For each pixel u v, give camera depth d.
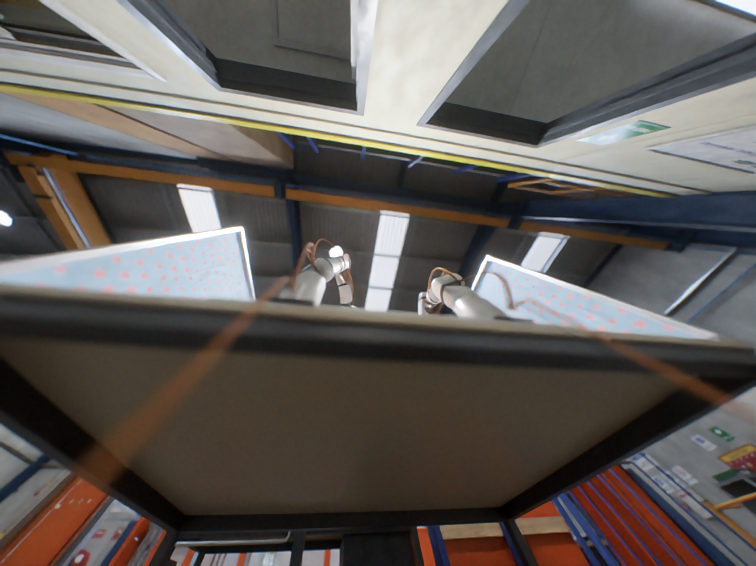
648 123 0.835
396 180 4.095
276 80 0.965
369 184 3.597
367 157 3.829
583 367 0.324
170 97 1.137
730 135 0.819
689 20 1.187
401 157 2.285
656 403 0.490
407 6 0.500
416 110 0.989
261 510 0.763
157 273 0.608
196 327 0.247
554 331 0.350
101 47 0.831
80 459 0.416
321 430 0.468
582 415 0.499
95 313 0.245
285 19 1.103
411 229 4.675
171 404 0.388
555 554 1.182
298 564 0.905
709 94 0.641
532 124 1.123
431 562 1.993
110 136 2.411
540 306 0.344
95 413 0.392
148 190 3.950
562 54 1.240
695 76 0.618
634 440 0.523
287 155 2.927
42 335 0.235
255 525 0.756
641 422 0.514
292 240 4.220
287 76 0.969
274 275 5.158
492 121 1.096
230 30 1.112
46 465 6.090
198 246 0.768
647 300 4.392
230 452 0.504
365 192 4.191
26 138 2.972
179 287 0.696
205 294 0.832
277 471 0.578
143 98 1.189
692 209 1.709
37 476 5.861
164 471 0.545
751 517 3.057
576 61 1.260
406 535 1.104
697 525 3.512
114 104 1.288
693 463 3.624
